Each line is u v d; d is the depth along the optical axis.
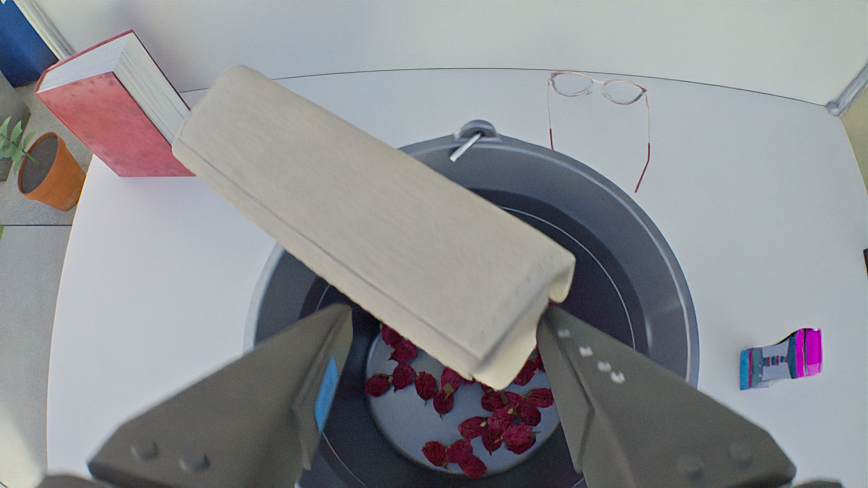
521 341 0.130
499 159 0.362
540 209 0.389
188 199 0.611
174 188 0.619
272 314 0.326
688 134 0.617
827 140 0.611
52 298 1.366
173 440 0.064
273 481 0.066
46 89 0.410
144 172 0.617
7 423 1.168
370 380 0.493
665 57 0.610
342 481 0.304
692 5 0.505
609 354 0.101
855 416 0.442
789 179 0.585
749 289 0.529
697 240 0.558
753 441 0.061
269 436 0.071
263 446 0.068
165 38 0.565
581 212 0.364
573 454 0.086
